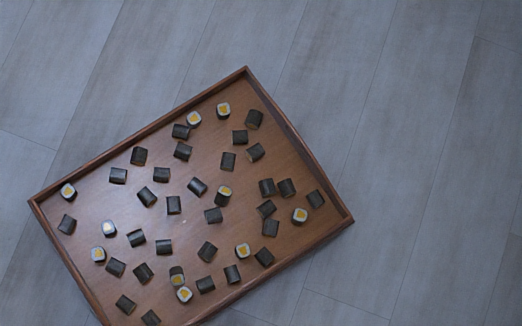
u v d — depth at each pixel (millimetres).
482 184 1477
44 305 1425
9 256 1448
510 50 1546
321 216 1436
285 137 1474
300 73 1534
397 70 1535
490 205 1466
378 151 1494
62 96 1525
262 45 1549
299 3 1572
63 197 1448
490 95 1522
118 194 1448
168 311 1395
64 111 1517
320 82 1529
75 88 1529
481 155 1491
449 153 1492
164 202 1444
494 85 1527
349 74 1533
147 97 1523
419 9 1568
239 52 1545
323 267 1440
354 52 1545
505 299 1421
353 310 1419
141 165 1462
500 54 1544
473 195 1471
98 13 1568
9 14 1569
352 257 1444
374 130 1504
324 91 1524
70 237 1429
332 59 1541
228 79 1461
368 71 1535
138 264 1416
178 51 1546
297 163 1461
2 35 1558
